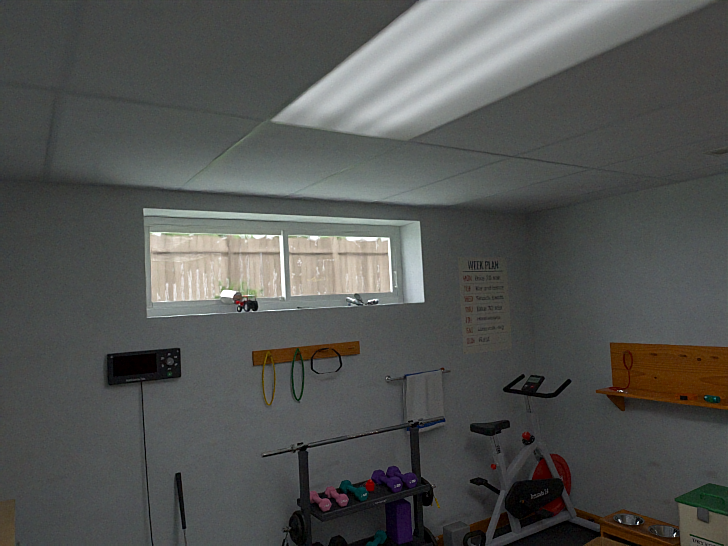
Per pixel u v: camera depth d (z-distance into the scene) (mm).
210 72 1457
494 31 1310
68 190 2603
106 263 2672
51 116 1719
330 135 2057
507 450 4059
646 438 3543
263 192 3025
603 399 3799
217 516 2881
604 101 1836
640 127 2157
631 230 3604
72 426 2548
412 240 3825
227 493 2917
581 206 3919
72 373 2562
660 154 2613
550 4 1200
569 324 4023
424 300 3728
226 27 1228
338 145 2193
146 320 2754
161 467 2747
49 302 2531
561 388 3633
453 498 3751
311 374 3231
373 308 3499
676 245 3360
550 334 4168
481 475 3903
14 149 2035
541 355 4243
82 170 2377
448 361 3807
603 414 3801
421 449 3631
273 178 2705
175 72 1446
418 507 3225
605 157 2620
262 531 3007
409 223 3840
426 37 1323
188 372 2849
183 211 2932
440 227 3849
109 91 1548
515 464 3634
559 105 1853
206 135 1984
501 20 1259
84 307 2607
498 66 1512
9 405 2422
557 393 3599
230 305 3239
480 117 1937
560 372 4097
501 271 4147
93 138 1953
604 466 3802
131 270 2731
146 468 2677
